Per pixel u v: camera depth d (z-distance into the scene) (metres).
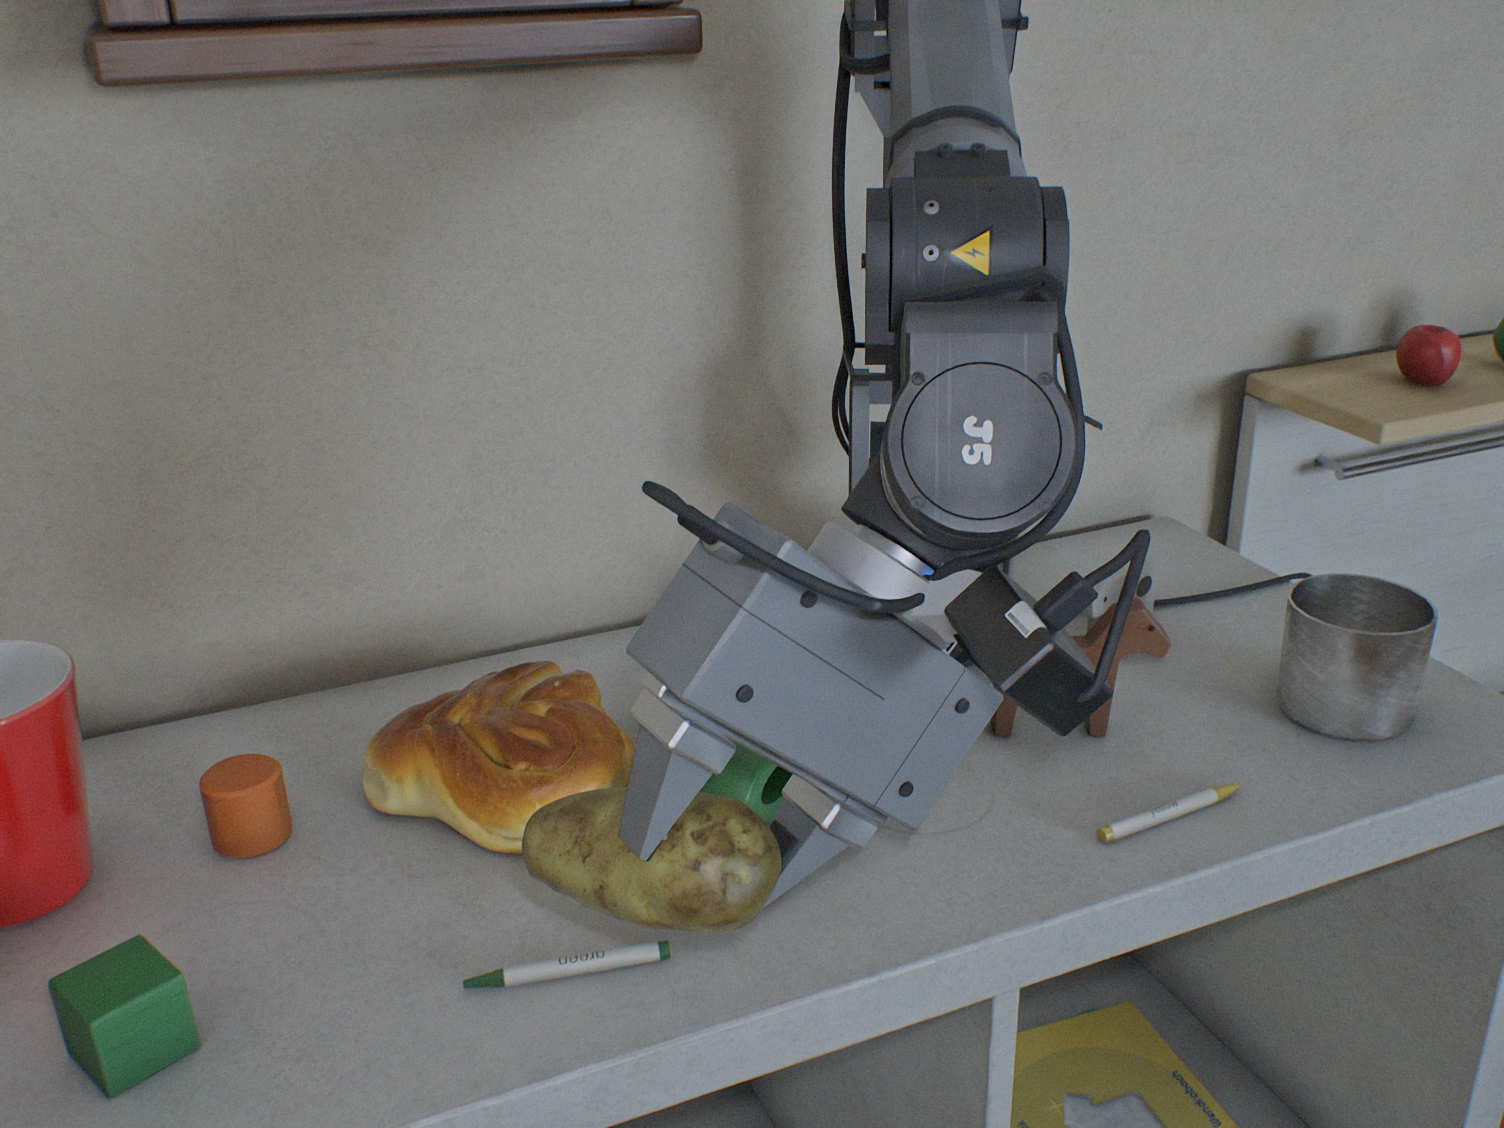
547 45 0.686
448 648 0.915
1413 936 0.897
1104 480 1.084
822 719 0.491
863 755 0.509
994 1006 0.673
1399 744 0.794
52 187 0.728
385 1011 0.613
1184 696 0.847
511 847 0.709
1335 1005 0.977
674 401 0.914
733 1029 0.604
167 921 0.672
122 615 0.823
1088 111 0.958
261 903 0.683
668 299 0.886
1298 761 0.780
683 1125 1.038
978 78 0.571
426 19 0.667
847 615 0.480
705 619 0.463
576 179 0.835
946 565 0.477
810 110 0.878
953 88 0.566
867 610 0.484
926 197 0.493
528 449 0.886
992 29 0.603
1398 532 1.195
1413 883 0.889
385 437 0.847
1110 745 0.799
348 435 0.837
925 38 0.596
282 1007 0.617
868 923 0.661
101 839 0.735
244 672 0.866
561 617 0.939
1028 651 0.434
